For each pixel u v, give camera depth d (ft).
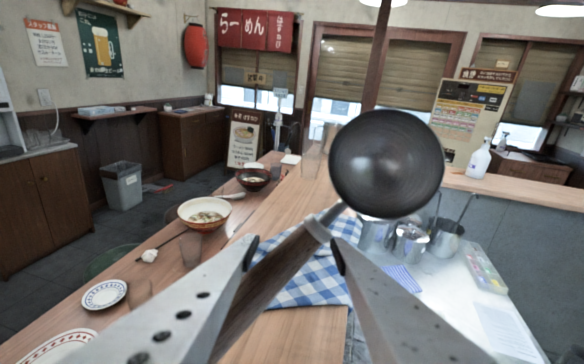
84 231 7.018
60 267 5.936
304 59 11.029
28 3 5.703
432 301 2.768
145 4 8.493
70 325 2.056
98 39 7.258
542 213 3.798
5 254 5.327
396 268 3.132
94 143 7.744
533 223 3.876
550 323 4.330
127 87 8.444
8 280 5.464
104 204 8.444
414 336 0.184
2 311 4.839
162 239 3.136
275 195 2.886
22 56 5.778
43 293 5.276
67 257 6.238
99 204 8.272
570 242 3.831
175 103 10.722
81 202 6.651
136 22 7.934
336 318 1.507
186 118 10.027
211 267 0.286
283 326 1.424
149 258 2.721
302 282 1.730
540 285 4.160
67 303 2.228
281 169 5.758
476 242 4.195
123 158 8.818
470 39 9.330
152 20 8.870
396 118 0.398
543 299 4.224
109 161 8.334
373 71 3.736
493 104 8.133
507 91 7.873
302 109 11.753
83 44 6.912
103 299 2.277
